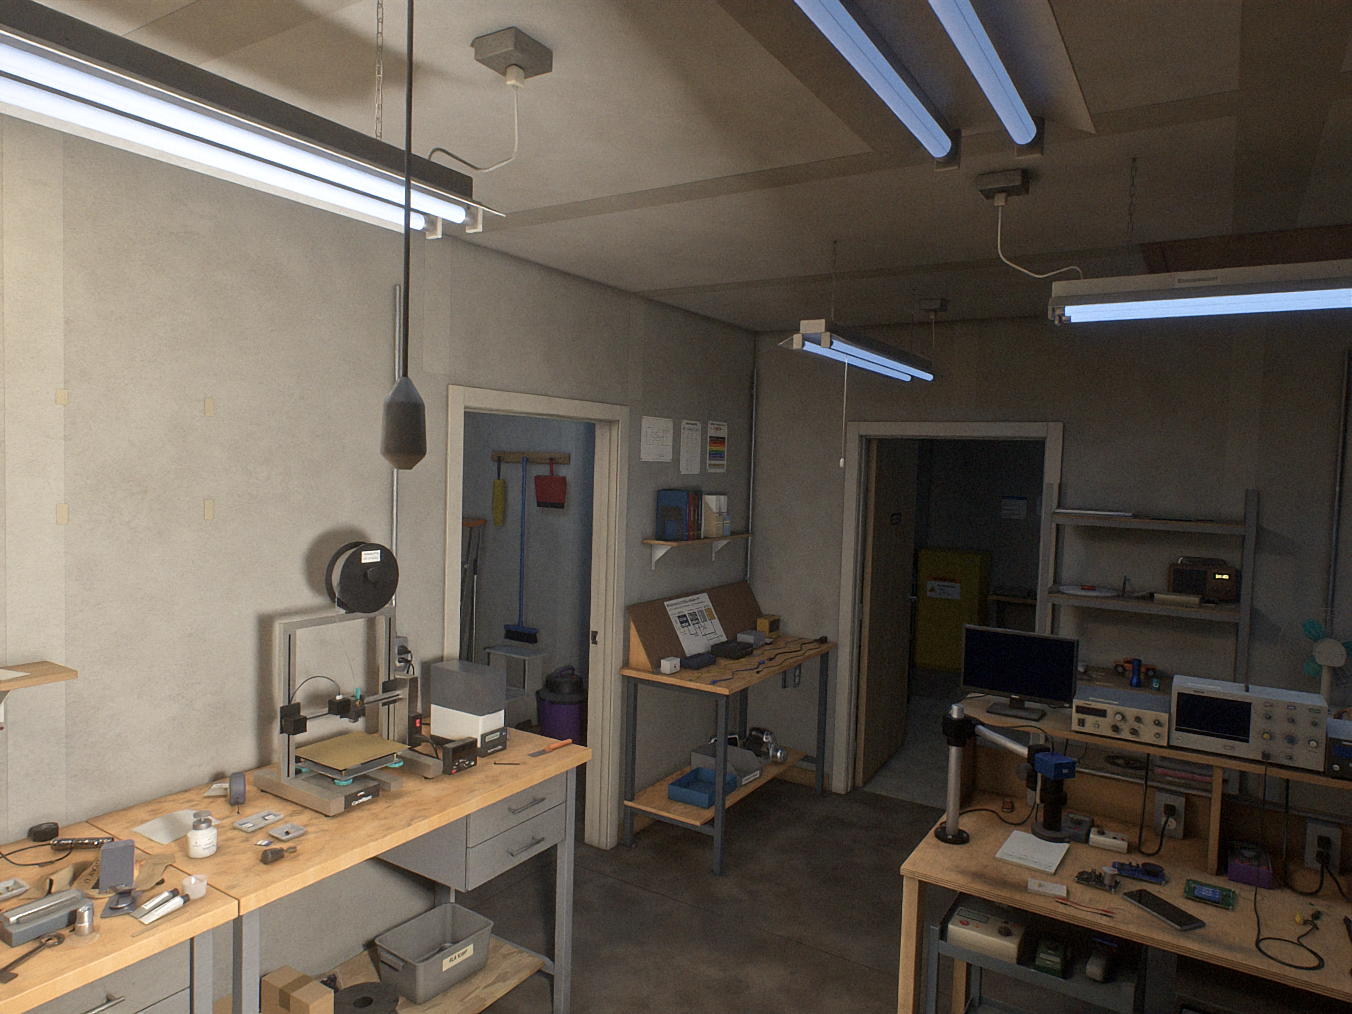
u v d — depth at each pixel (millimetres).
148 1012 1706
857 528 4811
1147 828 2421
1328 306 1951
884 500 5058
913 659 7998
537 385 3507
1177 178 2242
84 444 2124
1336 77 1652
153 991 1712
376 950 2889
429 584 3081
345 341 2735
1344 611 3657
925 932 3445
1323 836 2177
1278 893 2064
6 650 2010
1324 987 1693
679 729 4599
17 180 1978
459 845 2459
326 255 2662
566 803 2797
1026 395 4307
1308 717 2025
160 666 2307
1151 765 3964
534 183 2450
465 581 6163
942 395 4527
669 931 3394
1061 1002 3018
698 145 2116
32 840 2048
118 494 2196
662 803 4103
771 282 3682
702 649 4386
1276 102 1770
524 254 3317
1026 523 7833
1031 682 2427
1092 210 2537
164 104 1048
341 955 2848
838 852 4134
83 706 2154
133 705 2254
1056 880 2095
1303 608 3731
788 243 3026
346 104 1933
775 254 3191
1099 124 1910
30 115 1082
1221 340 3865
